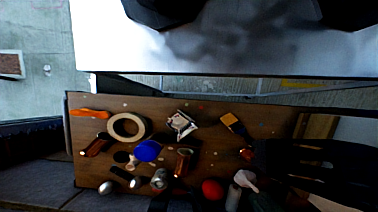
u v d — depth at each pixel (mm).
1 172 449
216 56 265
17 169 472
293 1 233
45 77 1277
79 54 291
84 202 346
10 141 488
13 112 1401
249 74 268
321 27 238
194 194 178
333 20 227
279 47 251
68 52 1202
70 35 1166
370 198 75
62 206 330
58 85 1283
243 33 252
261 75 270
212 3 246
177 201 371
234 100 1156
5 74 1309
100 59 289
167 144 336
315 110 284
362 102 1064
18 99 1360
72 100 334
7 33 1216
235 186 329
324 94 1077
